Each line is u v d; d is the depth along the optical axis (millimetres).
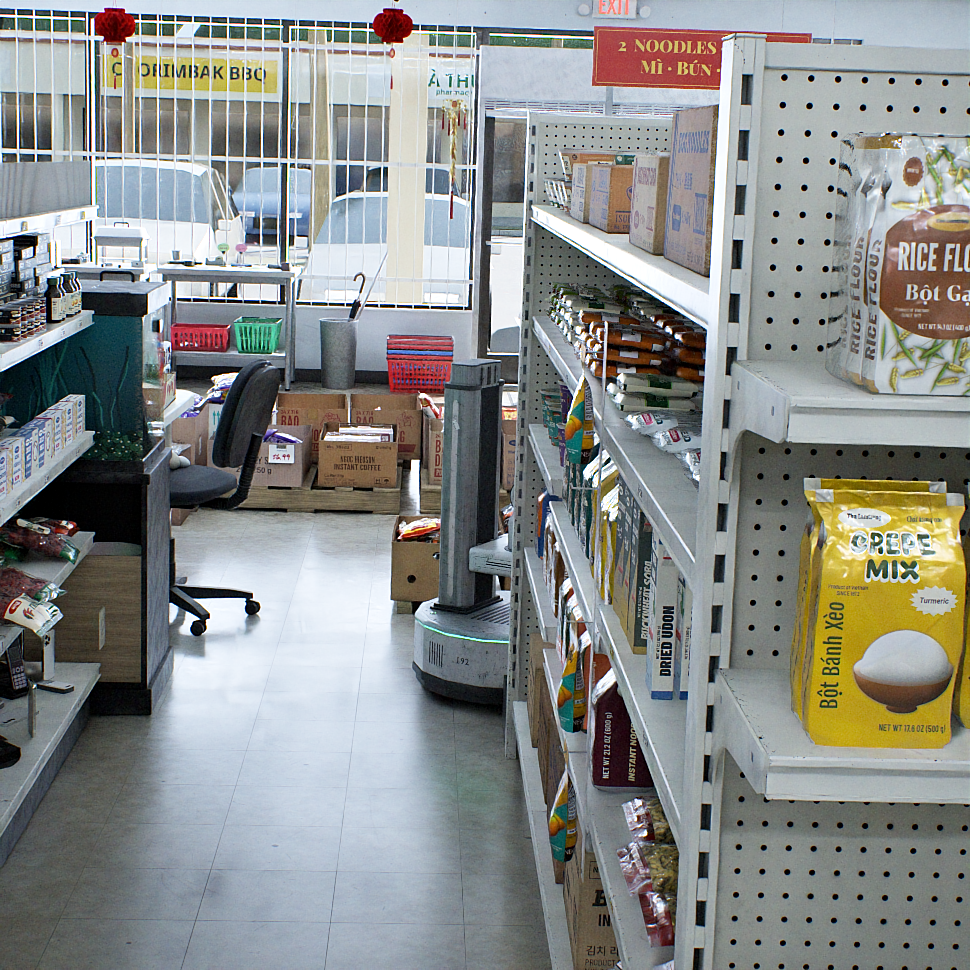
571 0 13659
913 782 1584
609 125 5164
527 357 5252
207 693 6005
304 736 5599
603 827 3119
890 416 1529
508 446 9087
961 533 1844
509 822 4937
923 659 1587
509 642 5407
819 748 1597
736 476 1807
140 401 5603
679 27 13718
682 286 2132
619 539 3075
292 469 8996
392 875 4550
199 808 4965
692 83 5159
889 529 1587
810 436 1529
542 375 5281
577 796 3510
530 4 13654
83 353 5573
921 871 1904
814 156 1775
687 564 2180
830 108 1768
